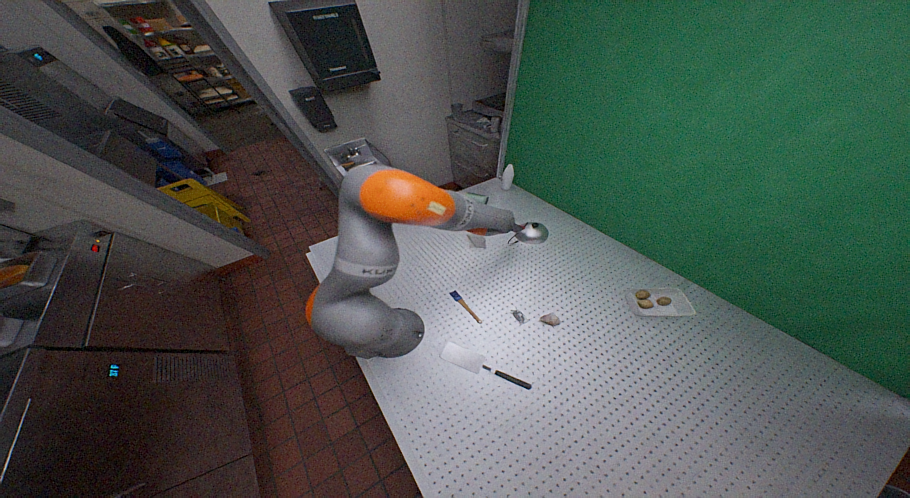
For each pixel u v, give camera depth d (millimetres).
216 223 1707
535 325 877
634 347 805
